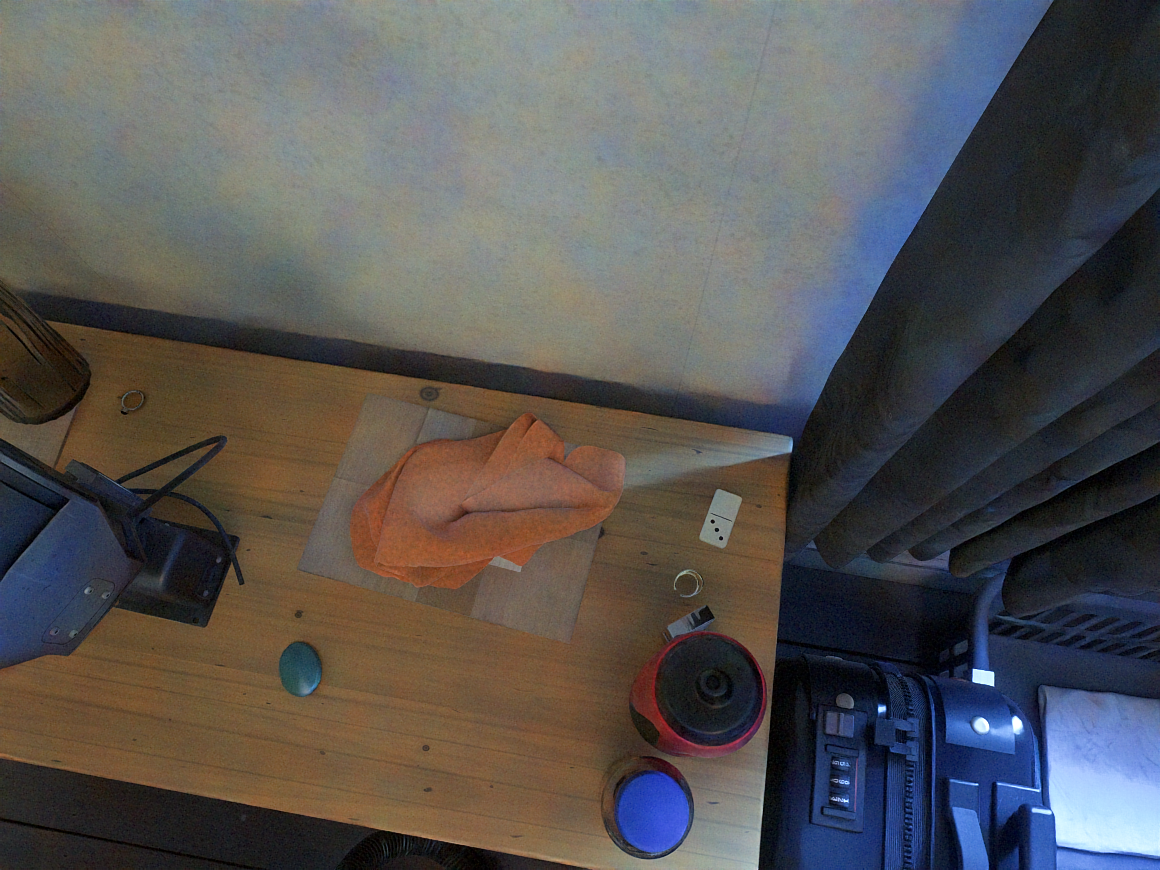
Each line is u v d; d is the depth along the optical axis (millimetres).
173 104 514
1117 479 520
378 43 438
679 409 824
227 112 512
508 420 726
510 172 521
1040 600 697
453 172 530
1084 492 556
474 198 553
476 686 643
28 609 316
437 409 730
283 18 433
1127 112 246
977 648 968
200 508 658
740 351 690
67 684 642
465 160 517
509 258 615
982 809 647
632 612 664
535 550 671
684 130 461
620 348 722
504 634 657
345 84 472
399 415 723
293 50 454
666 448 717
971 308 347
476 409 730
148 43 467
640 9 391
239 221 630
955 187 368
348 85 472
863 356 514
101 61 488
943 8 364
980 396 458
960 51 383
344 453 710
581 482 679
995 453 470
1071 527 581
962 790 645
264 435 720
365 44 441
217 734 629
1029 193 301
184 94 503
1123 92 247
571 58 426
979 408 462
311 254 659
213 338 855
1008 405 437
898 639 1209
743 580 675
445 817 608
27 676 644
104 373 741
